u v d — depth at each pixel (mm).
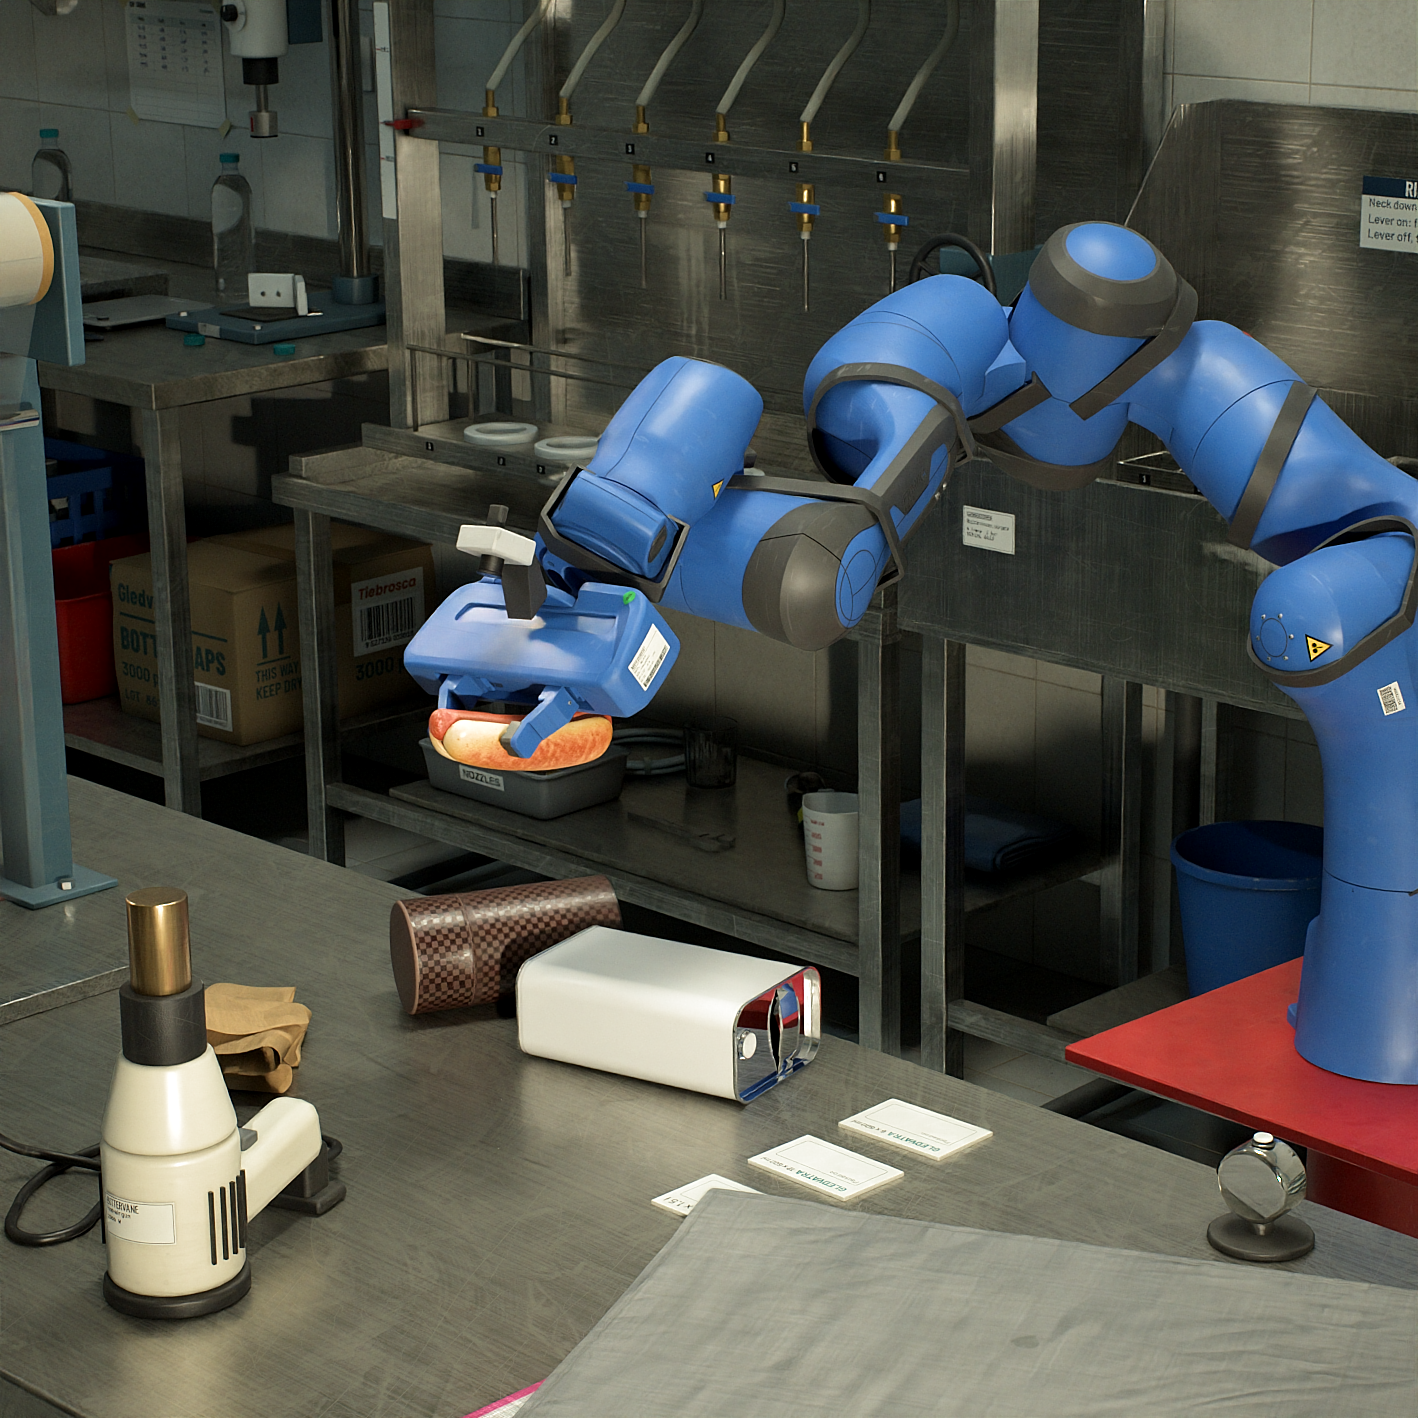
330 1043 2435
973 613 3966
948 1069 4185
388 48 4893
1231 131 4300
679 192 4984
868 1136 2263
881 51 4658
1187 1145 4245
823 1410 1898
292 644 5189
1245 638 3697
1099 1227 2126
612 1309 2023
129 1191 2007
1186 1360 1951
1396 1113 2449
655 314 5070
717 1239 2109
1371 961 2496
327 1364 1965
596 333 5169
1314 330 4271
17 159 6211
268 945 2630
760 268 4899
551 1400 1913
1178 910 4346
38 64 6106
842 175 4357
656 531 2203
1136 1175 2200
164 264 5877
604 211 5103
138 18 5870
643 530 2201
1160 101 4354
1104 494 3794
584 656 2188
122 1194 2011
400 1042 2435
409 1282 2065
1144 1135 4275
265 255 5723
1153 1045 2576
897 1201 2166
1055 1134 2264
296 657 5199
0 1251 2117
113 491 5930
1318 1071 2525
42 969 2588
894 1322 1999
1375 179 4165
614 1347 1973
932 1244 2101
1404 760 2443
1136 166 4356
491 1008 2496
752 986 2334
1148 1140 4260
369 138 5512
